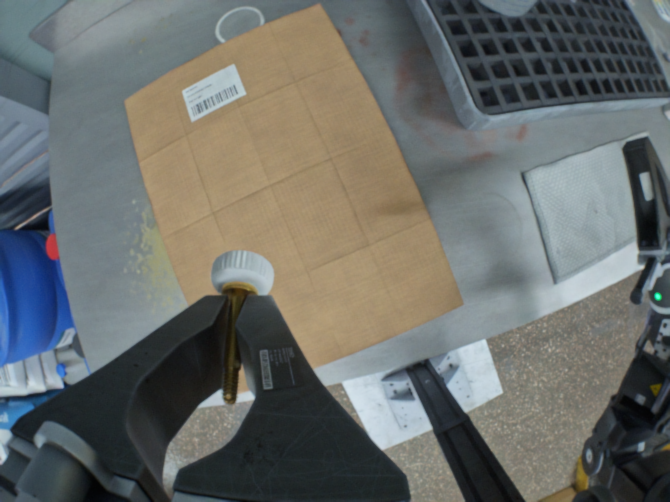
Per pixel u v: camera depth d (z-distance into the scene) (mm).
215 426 1293
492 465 334
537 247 367
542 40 322
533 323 1231
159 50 381
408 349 376
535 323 1231
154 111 378
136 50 382
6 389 717
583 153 359
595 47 308
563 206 361
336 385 1267
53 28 333
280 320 102
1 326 561
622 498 194
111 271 389
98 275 390
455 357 762
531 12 314
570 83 312
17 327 578
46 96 465
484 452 367
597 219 361
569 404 1228
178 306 385
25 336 609
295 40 369
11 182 656
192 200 377
